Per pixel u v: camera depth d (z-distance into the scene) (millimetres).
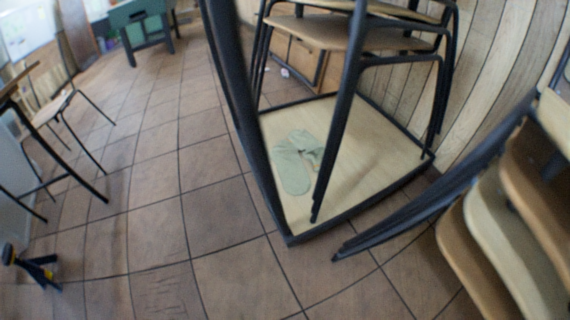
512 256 124
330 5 252
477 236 157
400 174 668
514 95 374
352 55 262
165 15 1780
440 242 224
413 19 379
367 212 732
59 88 1834
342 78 285
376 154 739
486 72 447
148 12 1580
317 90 1284
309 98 977
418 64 708
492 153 175
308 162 708
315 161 684
